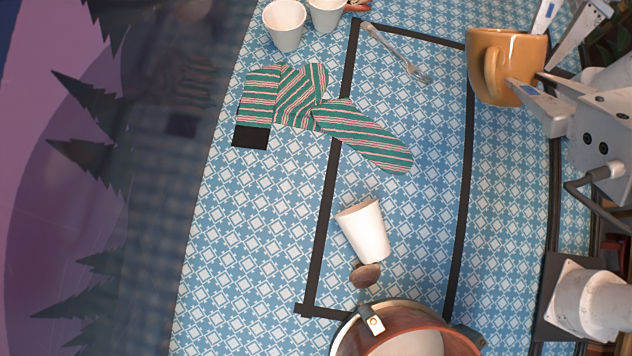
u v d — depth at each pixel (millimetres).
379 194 549
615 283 391
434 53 607
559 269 497
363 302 514
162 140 384
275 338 500
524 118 583
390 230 537
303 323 506
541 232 537
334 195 548
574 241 533
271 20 555
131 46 274
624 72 397
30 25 152
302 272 523
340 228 538
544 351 491
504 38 251
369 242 474
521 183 556
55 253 219
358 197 548
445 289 518
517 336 498
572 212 545
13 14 136
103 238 289
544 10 246
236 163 558
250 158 560
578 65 616
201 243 530
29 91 168
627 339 855
